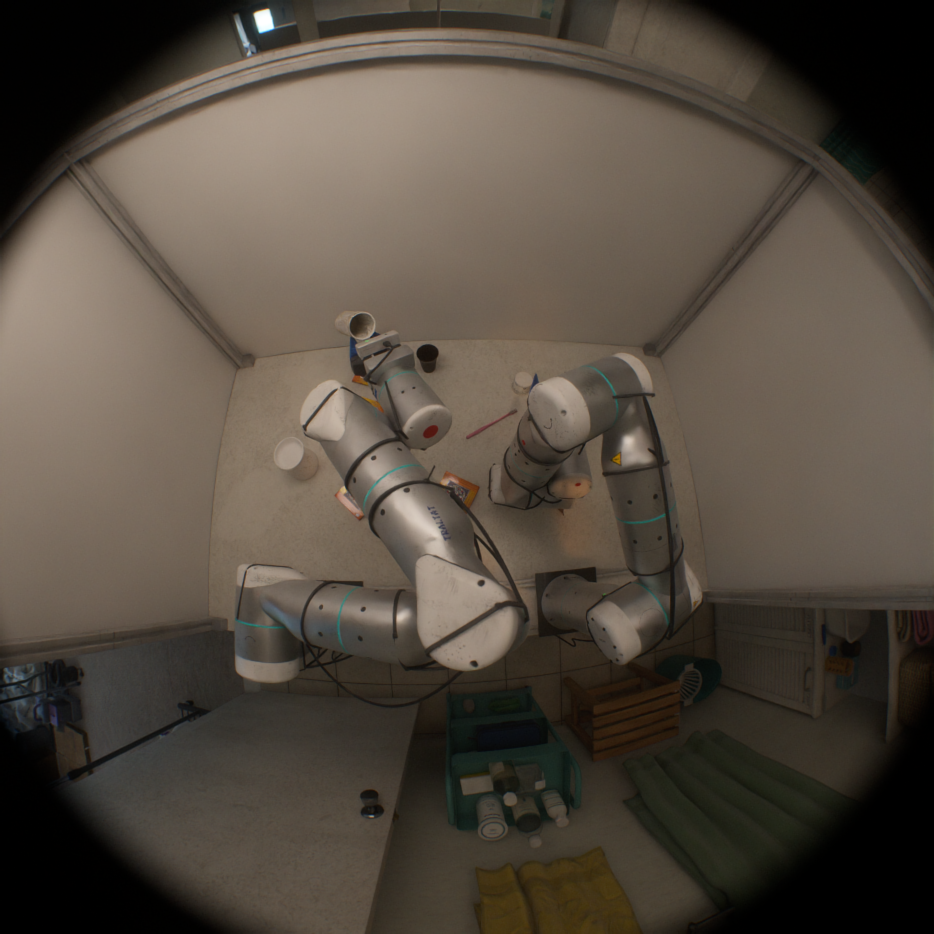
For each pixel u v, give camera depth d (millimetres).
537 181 551
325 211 585
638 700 1149
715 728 1068
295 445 895
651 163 468
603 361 442
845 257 353
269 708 1229
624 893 367
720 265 702
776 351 610
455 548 352
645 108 355
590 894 393
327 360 1084
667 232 642
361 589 443
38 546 314
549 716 1509
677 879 397
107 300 450
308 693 1485
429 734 1461
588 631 567
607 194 565
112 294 460
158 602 622
